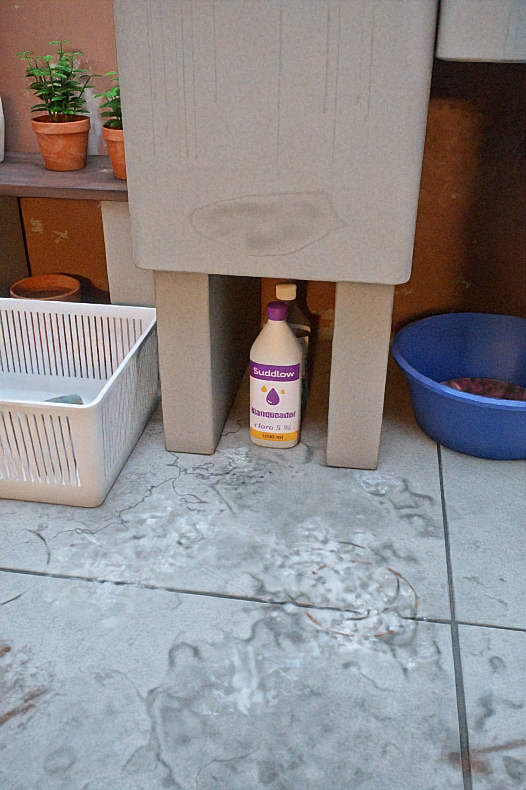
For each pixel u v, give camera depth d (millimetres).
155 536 1136
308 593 1033
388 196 1009
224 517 1177
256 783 786
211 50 954
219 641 956
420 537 1139
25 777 790
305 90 960
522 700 880
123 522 1164
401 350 1405
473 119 1499
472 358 1541
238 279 1429
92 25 1523
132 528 1152
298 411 1326
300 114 975
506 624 985
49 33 1543
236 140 1004
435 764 807
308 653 940
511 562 1090
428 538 1137
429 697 883
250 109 982
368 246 1047
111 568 1073
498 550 1113
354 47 927
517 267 1630
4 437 1140
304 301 1746
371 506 1205
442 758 813
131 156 1040
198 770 799
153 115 1005
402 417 1451
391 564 1085
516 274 1638
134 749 820
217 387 1311
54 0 1511
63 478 1260
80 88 1437
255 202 1041
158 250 1098
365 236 1041
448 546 1126
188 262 1100
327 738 834
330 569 1075
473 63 1450
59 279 1726
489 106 1483
